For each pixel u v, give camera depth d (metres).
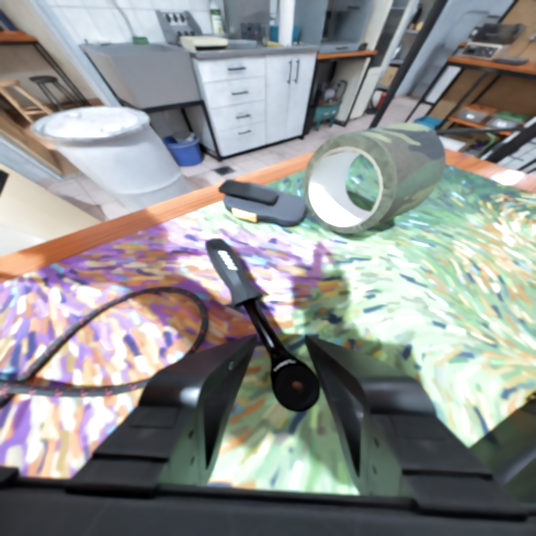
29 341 0.126
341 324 0.137
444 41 2.885
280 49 1.332
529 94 1.547
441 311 0.149
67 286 0.150
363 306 0.149
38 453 0.096
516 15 1.357
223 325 0.137
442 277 0.168
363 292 0.157
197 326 0.136
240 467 0.096
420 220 0.213
